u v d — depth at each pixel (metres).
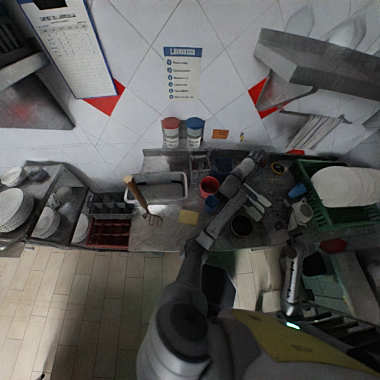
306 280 1.238
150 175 0.709
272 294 1.217
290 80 0.280
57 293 1.113
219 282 1.062
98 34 0.358
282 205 0.759
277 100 0.461
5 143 0.696
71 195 0.997
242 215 0.632
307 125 0.624
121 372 0.871
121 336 0.999
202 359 0.137
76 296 1.120
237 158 0.928
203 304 0.241
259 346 0.159
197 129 0.632
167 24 0.354
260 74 0.488
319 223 0.673
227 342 0.159
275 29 0.360
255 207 0.746
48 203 1.050
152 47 0.407
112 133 0.731
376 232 0.688
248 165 0.597
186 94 0.566
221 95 0.574
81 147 0.801
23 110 0.401
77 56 0.393
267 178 0.855
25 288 1.098
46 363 0.842
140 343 0.984
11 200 0.626
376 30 0.328
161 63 0.453
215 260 1.381
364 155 0.776
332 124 0.606
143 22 0.345
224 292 1.024
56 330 0.966
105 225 1.122
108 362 0.896
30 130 0.642
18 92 0.376
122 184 1.241
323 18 0.324
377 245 0.701
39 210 0.689
